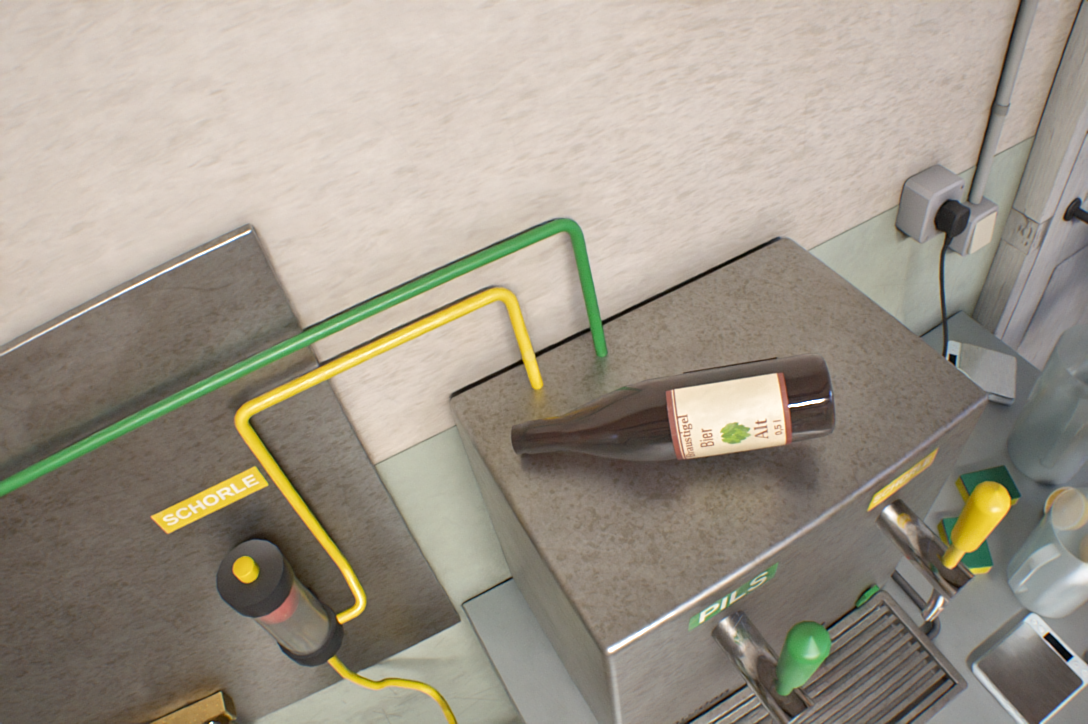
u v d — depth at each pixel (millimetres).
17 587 546
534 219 594
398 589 827
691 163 637
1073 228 1081
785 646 423
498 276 615
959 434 570
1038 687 693
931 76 723
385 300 538
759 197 712
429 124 494
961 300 1141
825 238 815
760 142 662
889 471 528
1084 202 1038
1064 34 804
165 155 415
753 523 517
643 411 529
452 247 573
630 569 509
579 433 554
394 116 477
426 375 648
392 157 497
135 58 369
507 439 611
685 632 514
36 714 663
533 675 847
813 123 680
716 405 512
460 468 754
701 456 543
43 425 469
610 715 608
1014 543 842
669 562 507
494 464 595
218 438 561
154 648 687
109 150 394
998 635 763
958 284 1094
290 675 844
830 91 662
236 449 577
